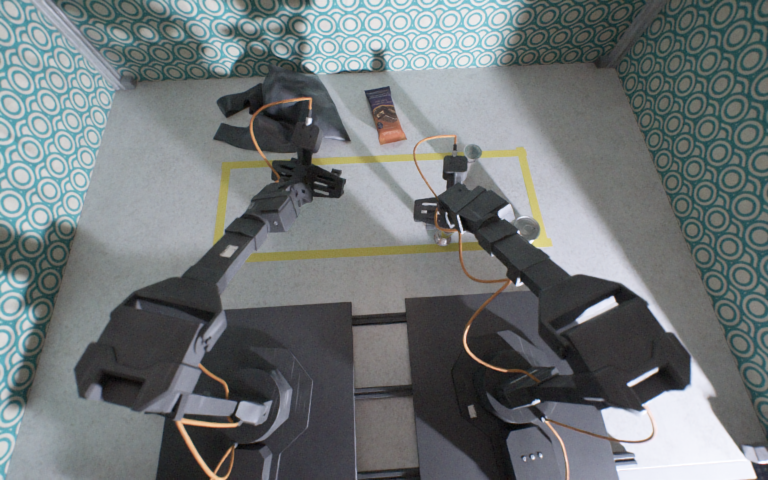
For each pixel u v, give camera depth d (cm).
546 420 61.4
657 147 93.1
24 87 75.4
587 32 97.9
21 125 74.3
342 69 104.5
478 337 74.1
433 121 99.3
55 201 81.3
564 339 33.4
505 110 100.9
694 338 77.6
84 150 90.3
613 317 33.5
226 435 60.7
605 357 32.0
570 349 33.0
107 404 72.1
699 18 79.5
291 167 68.5
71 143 86.5
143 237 85.8
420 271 83.0
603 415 71.9
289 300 80.2
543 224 87.6
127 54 95.1
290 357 72.4
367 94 100.3
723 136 75.6
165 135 97.0
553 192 91.1
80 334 77.2
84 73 91.7
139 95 102.2
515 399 55.1
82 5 82.1
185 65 99.6
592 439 67.9
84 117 90.9
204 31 90.2
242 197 90.0
